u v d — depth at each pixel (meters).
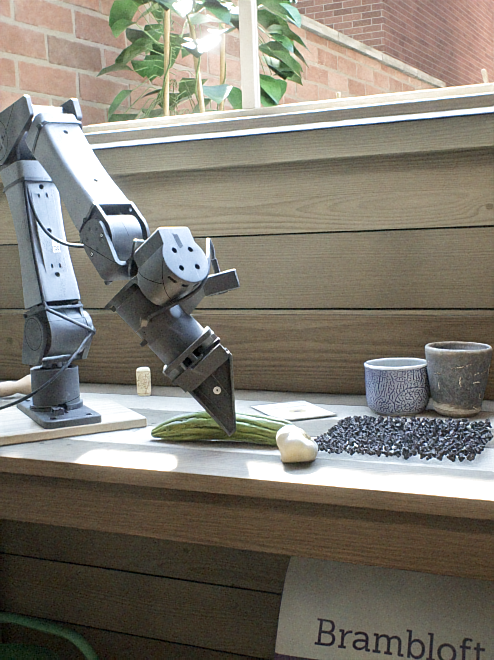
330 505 0.947
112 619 1.754
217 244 1.567
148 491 1.044
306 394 1.433
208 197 1.565
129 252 1.123
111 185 1.165
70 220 1.694
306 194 1.487
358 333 1.400
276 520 0.977
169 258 1.028
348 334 1.407
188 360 1.104
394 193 1.423
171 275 1.025
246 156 1.473
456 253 1.392
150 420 1.283
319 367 1.434
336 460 1.021
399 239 1.428
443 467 0.975
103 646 1.770
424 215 1.407
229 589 1.632
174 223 1.599
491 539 0.878
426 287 1.418
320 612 1.185
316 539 0.958
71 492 1.092
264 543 0.986
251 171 1.525
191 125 1.425
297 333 1.444
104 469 1.044
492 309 1.382
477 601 1.129
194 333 1.094
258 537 0.988
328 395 1.417
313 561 1.235
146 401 1.430
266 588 1.599
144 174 1.615
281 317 1.453
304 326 1.437
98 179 1.163
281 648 1.199
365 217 1.448
